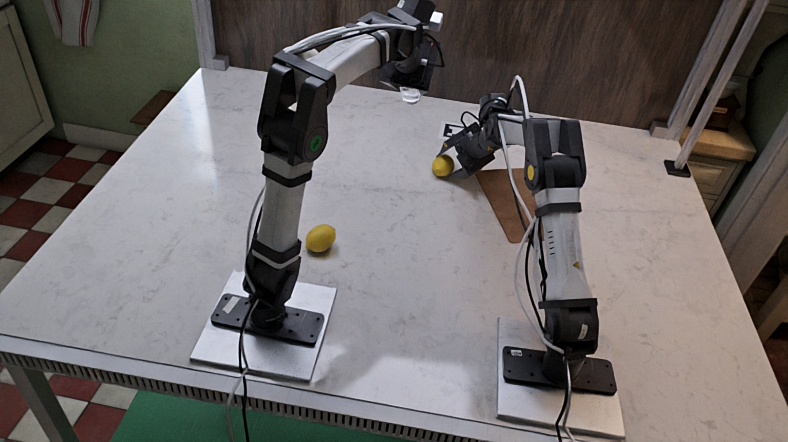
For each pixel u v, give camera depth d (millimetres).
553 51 1634
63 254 1171
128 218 1265
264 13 1689
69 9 2356
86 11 2419
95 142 2928
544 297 1024
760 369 1107
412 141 1590
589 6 1542
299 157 865
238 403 995
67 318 1056
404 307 1145
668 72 1624
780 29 1771
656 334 1149
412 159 1526
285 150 877
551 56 1645
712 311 1210
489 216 1378
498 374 1033
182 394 1004
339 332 1085
